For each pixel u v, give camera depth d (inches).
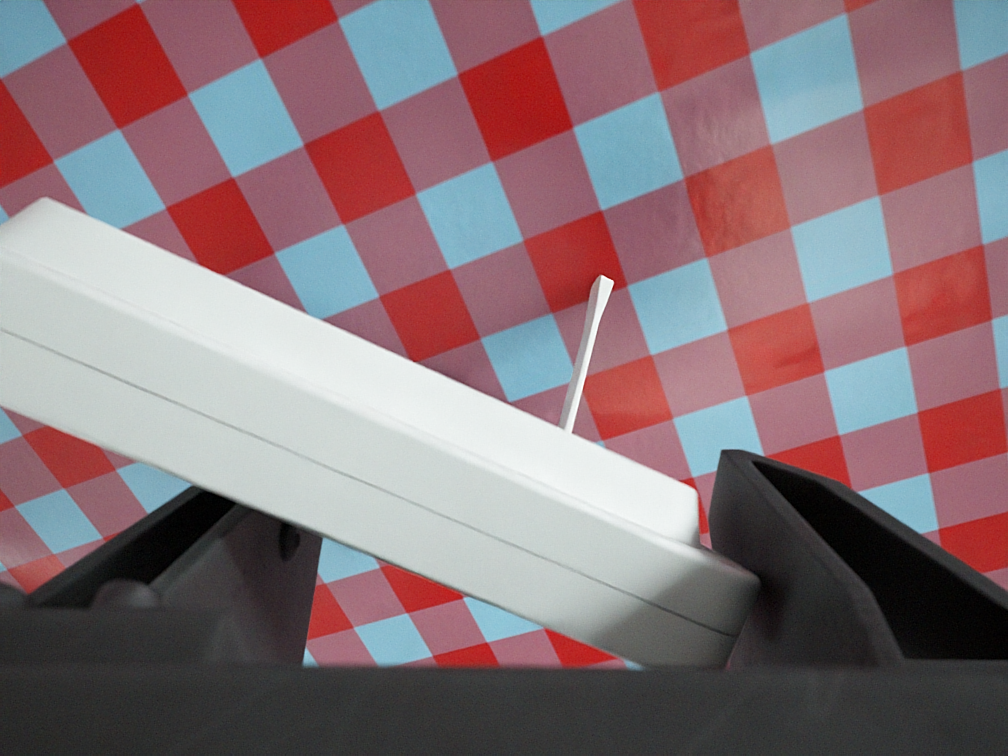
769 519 3.05
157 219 6.37
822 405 6.71
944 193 5.79
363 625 8.41
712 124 5.68
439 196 6.10
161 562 3.34
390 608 8.26
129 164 6.17
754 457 3.67
